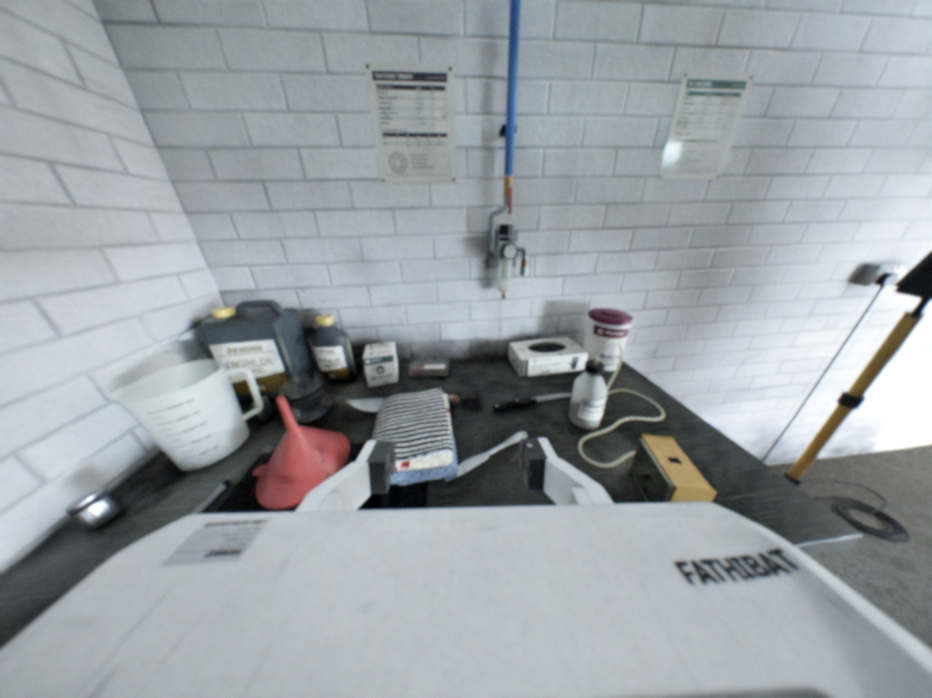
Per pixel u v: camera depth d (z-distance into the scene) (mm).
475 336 847
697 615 53
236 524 72
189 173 592
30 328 382
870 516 1102
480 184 667
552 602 55
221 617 52
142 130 544
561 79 598
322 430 494
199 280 651
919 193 814
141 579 59
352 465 106
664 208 745
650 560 63
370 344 817
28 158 390
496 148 639
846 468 1316
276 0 499
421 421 530
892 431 1347
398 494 422
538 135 638
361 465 106
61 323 413
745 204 767
